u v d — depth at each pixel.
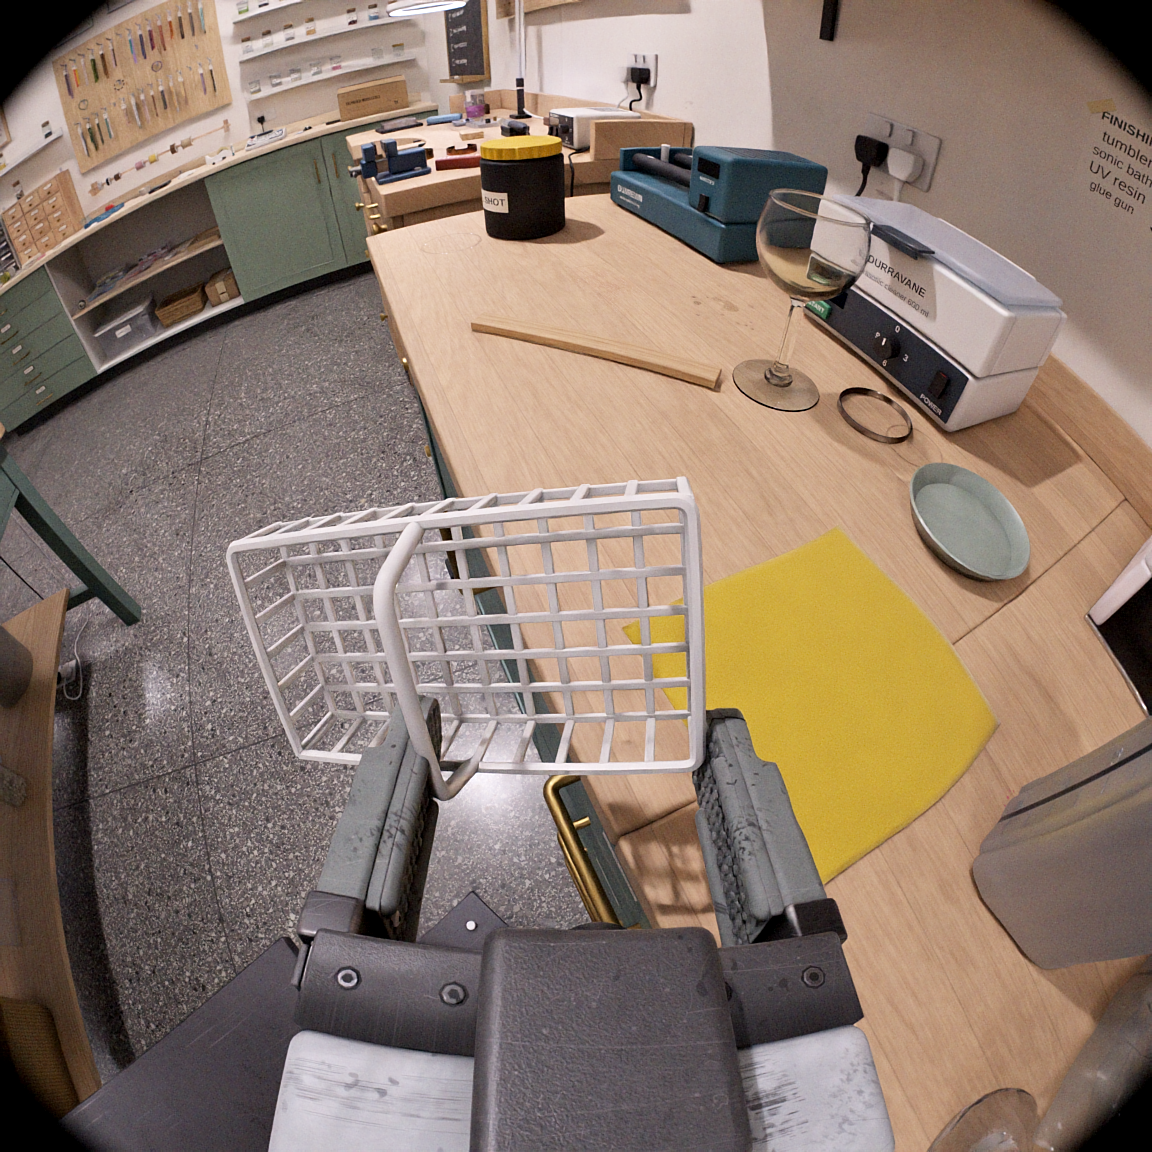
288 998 0.261
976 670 0.257
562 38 0.897
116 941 0.767
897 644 0.267
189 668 1.202
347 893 0.090
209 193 1.717
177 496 1.574
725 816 0.123
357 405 1.802
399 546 0.126
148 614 1.296
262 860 0.946
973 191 0.379
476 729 1.143
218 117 1.673
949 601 0.284
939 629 0.271
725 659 0.264
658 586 0.290
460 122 1.087
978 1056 0.138
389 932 0.095
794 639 0.270
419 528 0.133
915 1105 0.130
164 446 1.747
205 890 0.888
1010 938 0.170
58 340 1.752
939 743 0.233
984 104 0.296
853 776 0.227
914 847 0.205
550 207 0.553
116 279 1.931
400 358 1.762
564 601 0.285
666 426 0.366
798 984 0.071
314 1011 0.060
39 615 1.031
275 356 2.065
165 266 1.888
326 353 2.038
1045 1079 0.117
